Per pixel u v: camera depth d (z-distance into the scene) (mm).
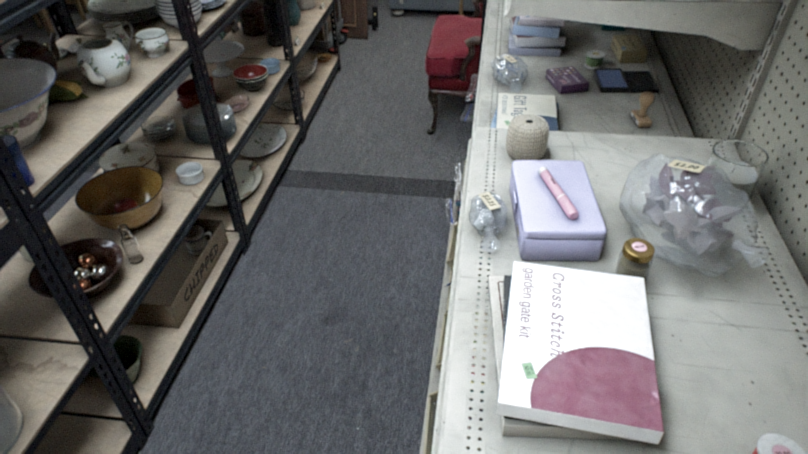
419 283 2458
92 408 1923
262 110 2695
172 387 2094
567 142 1163
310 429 1956
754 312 821
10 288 1822
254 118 2612
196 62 2064
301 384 2090
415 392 2055
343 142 3316
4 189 1291
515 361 691
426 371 2121
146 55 1948
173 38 2053
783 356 764
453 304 873
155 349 2098
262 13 3221
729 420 696
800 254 904
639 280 788
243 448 1910
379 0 5033
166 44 1919
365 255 2596
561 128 1400
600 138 1171
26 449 1424
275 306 2376
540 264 815
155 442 1935
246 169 2922
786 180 962
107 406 1927
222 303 2395
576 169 987
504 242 941
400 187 2979
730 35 1047
